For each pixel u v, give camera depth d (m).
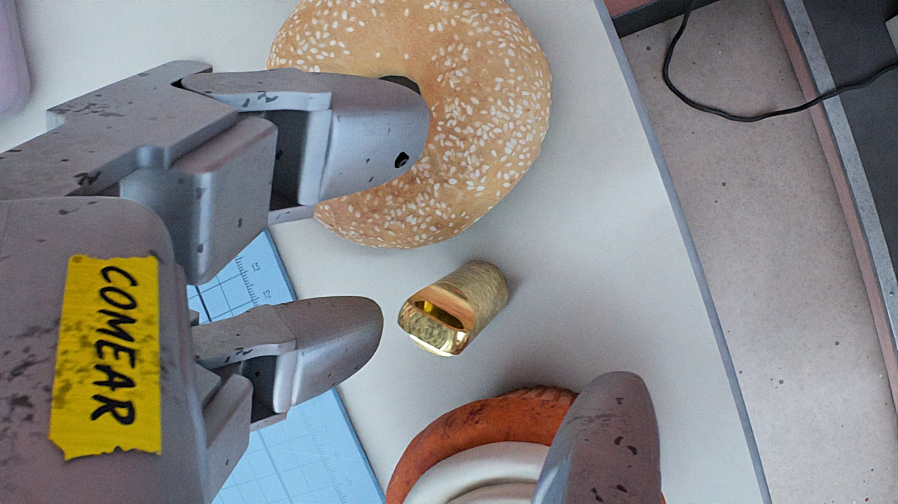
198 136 0.090
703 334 0.184
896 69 0.779
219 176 0.088
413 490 0.151
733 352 0.995
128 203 0.066
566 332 0.195
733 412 0.184
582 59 0.183
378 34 0.173
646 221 0.184
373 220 0.181
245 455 0.229
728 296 0.986
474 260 0.200
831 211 0.926
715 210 0.976
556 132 0.188
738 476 0.186
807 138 0.923
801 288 0.953
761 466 0.186
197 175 0.085
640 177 0.183
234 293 0.221
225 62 0.214
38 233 0.057
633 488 0.089
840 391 0.954
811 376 0.964
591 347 0.193
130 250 0.060
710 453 0.187
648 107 0.983
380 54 0.177
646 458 0.096
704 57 0.950
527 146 0.173
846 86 0.791
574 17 0.182
